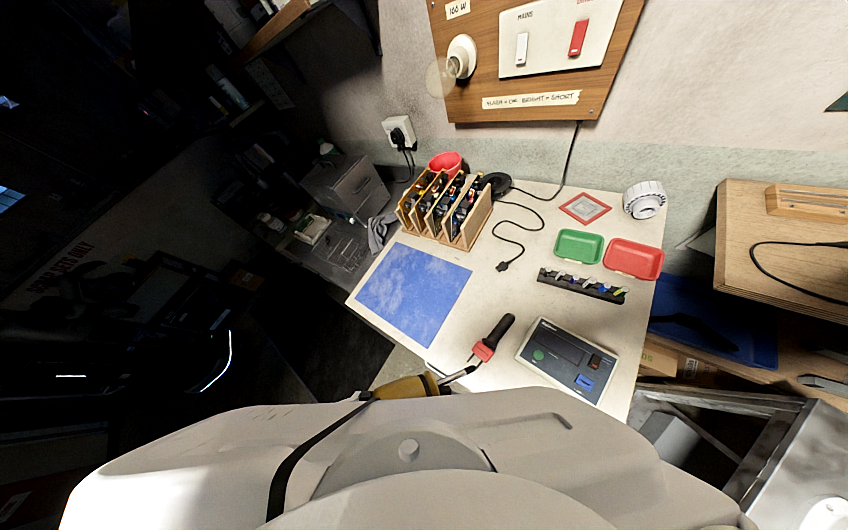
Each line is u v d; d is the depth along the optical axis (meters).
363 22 0.400
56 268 1.191
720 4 0.204
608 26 0.234
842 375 0.367
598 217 0.424
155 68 0.901
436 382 0.143
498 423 0.082
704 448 0.524
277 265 2.137
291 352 1.491
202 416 1.465
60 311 0.845
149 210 1.448
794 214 0.259
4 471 1.132
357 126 0.724
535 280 0.406
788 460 0.280
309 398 1.262
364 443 0.053
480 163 0.594
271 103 0.868
